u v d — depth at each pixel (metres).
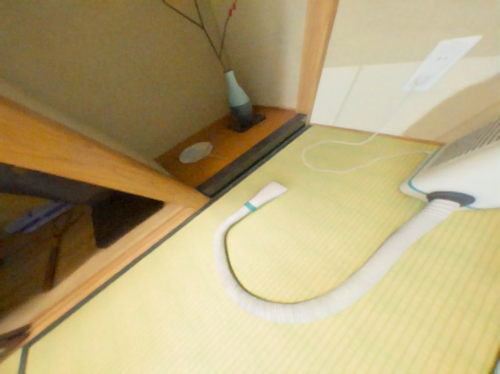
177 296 0.389
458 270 0.284
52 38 0.350
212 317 0.341
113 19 0.388
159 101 0.585
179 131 0.730
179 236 0.506
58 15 0.336
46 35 0.343
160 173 0.354
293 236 0.405
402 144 0.497
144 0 0.400
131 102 0.529
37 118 0.172
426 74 0.345
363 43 0.365
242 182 0.586
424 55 0.326
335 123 0.620
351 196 0.432
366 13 0.322
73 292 0.478
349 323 0.279
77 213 0.755
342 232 0.379
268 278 0.359
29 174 0.527
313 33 0.384
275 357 0.277
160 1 0.419
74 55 0.386
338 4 0.334
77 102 0.444
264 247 0.408
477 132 0.300
